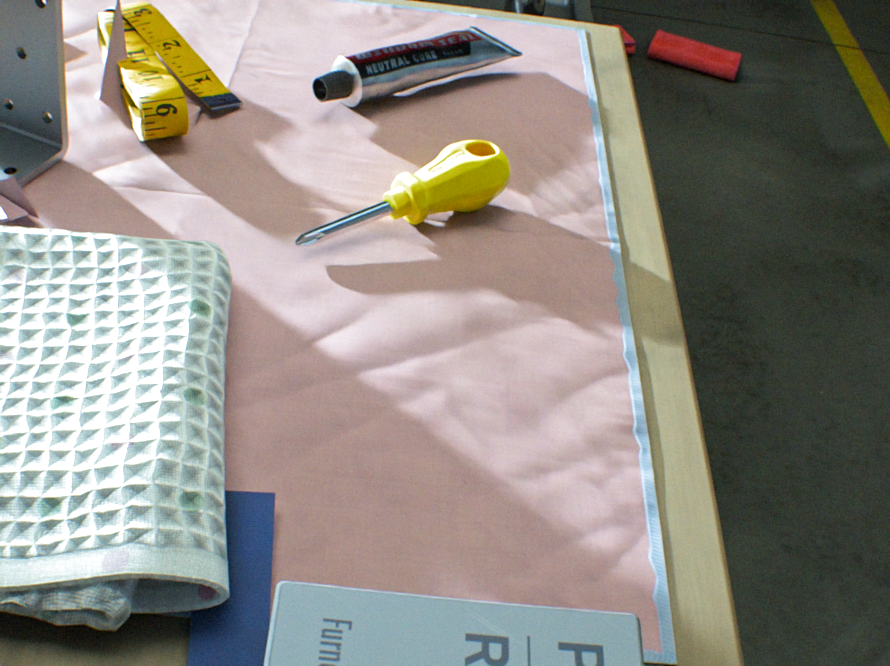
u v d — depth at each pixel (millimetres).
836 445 1743
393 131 549
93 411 358
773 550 1568
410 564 357
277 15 630
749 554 1558
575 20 816
